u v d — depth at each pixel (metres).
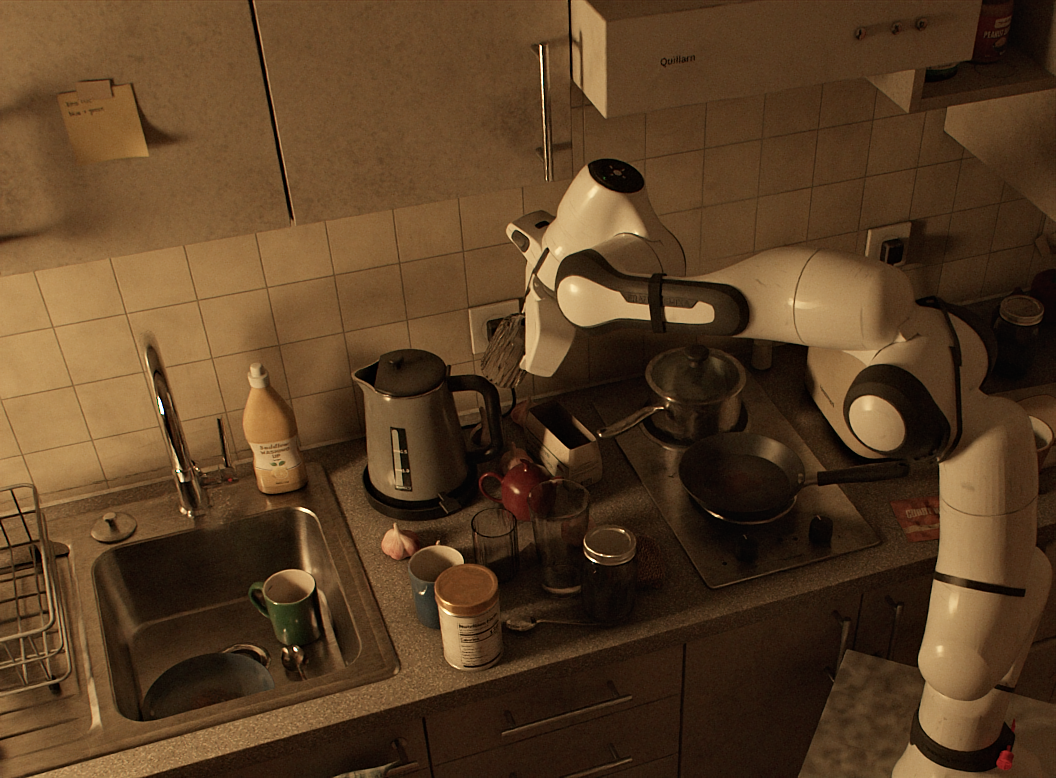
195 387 2.083
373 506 2.125
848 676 2.068
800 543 2.083
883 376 1.452
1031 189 2.119
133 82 1.473
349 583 2.006
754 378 2.400
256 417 2.044
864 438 1.489
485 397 2.048
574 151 2.064
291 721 1.818
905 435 1.459
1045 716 2.019
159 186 1.558
